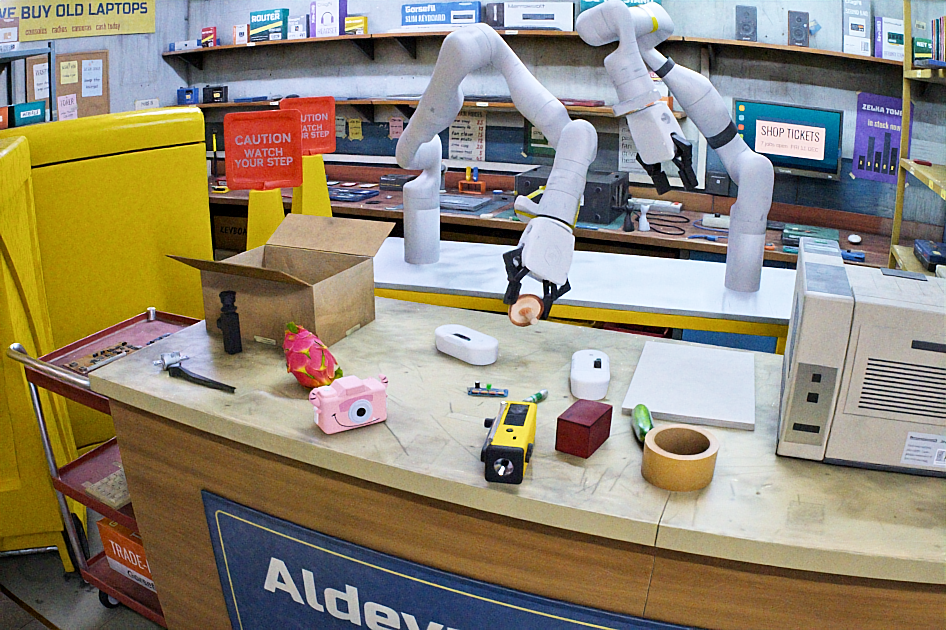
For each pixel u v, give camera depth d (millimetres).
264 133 2304
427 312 1567
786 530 791
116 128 2415
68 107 3759
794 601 808
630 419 1094
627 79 1279
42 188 2280
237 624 1293
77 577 1938
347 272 1404
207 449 1175
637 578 896
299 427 1071
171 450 1222
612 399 1162
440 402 1158
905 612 741
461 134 3957
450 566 1020
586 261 1942
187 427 1182
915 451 860
